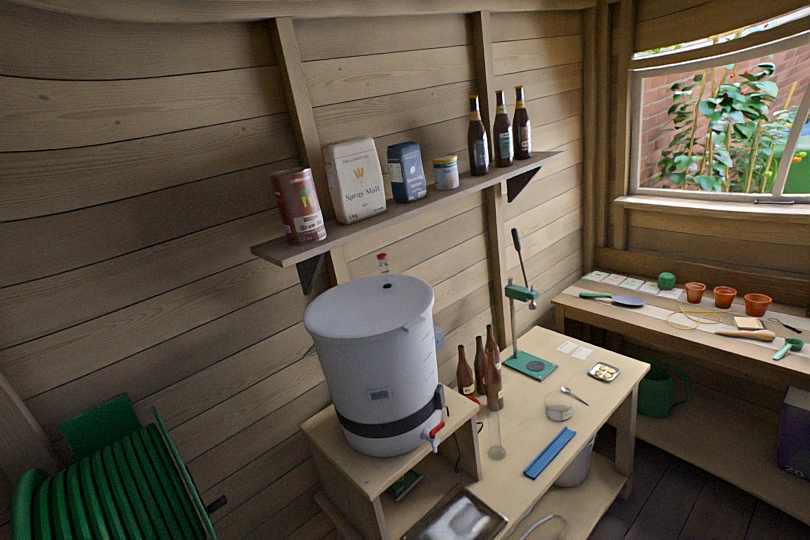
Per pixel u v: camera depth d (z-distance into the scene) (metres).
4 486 0.984
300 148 1.231
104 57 0.926
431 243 1.674
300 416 1.429
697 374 2.340
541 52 1.892
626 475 1.996
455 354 1.909
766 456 1.958
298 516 1.504
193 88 1.040
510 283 1.818
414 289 1.190
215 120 1.087
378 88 1.382
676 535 1.901
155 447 0.877
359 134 1.368
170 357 1.125
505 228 1.968
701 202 1.994
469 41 1.600
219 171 1.117
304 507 1.514
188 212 1.087
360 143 1.173
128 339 1.053
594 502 1.913
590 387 1.737
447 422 1.261
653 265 2.241
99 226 0.971
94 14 0.884
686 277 2.137
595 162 2.295
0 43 0.854
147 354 1.087
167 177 1.041
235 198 1.156
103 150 0.950
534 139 1.981
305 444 1.464
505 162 1.590
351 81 1.315
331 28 1.240
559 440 1.509
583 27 2.060
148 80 0.979
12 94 0.865
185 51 1.015
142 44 0.961
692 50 1.824
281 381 1.356
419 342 1.085
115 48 0.935
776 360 1.586
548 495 1.980
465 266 1.835
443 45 1.523
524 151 1.666
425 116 1.531
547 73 1.950
